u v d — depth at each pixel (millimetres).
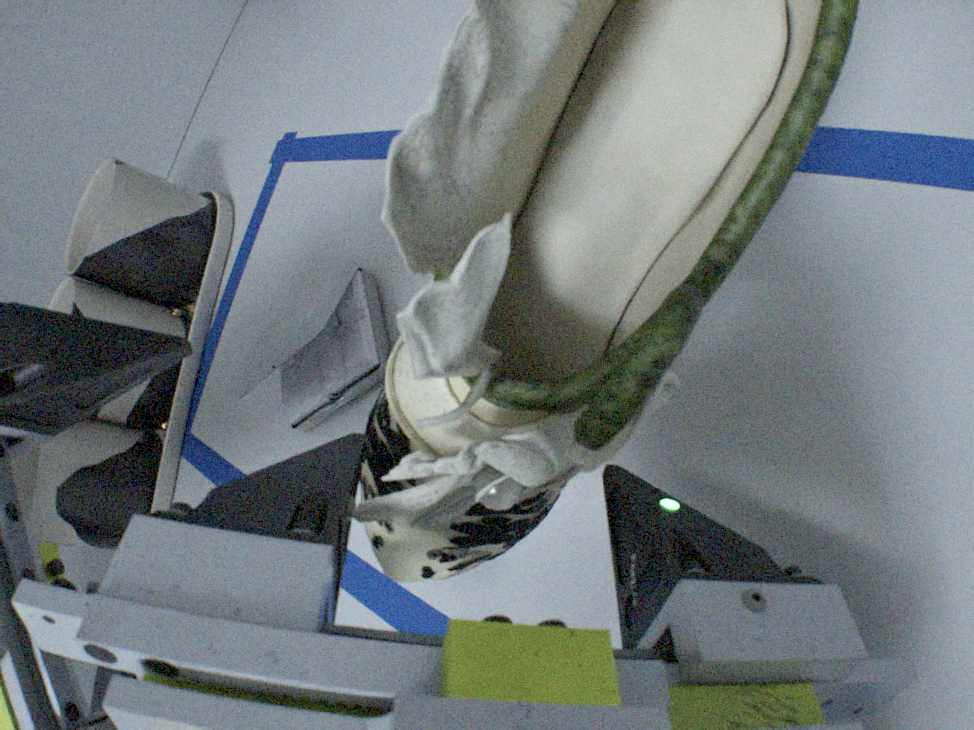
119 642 95
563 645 101
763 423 245
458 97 101
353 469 162
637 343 99
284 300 484
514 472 139
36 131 602
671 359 97
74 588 114
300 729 92
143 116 691
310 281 467
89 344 160
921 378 211
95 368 158
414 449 176
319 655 102
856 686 126
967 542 188
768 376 248
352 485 157
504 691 93
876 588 204
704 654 116
